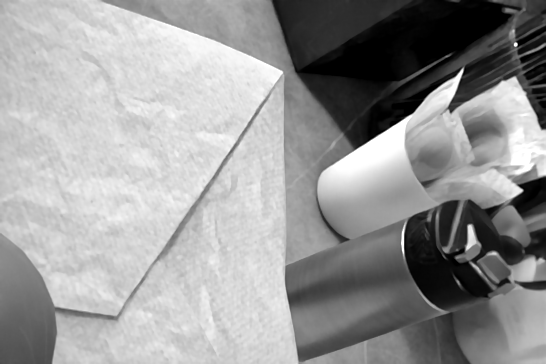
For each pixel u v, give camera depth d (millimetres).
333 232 882
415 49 973
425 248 576
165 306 232
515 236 911
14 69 223
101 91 240
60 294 209
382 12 858
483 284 565
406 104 986
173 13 832
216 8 880
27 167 215
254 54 897
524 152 796
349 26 884
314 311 637
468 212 592
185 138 257
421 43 959
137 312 225
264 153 282
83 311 213
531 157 795
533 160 804
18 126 218
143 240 233
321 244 862
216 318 245
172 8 834
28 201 212
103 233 224
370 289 605
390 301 600
